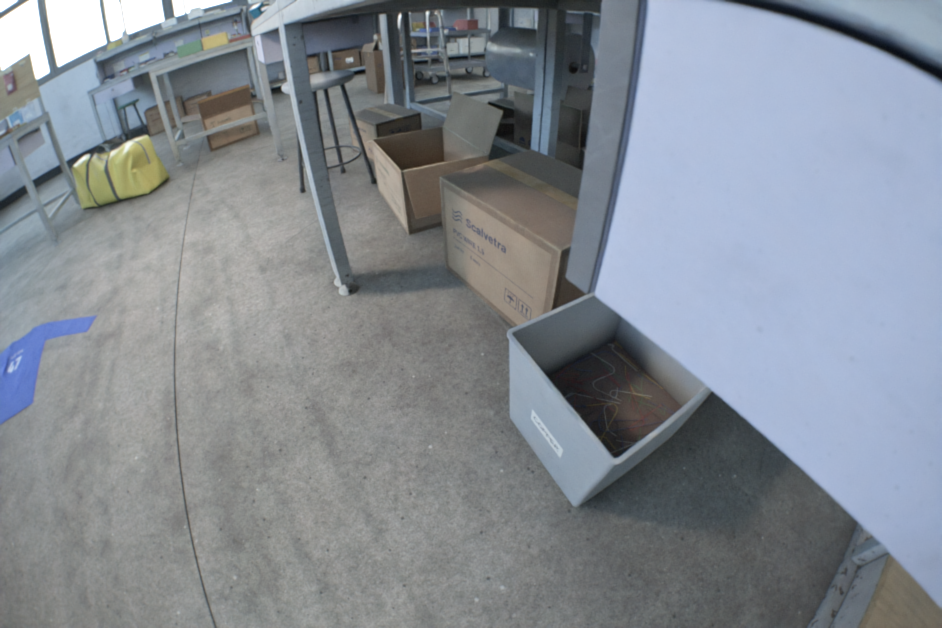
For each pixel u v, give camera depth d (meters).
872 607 0.219
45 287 1.072
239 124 2.214
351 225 1.346
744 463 0.616
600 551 0.526
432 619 0.446
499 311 0.979
